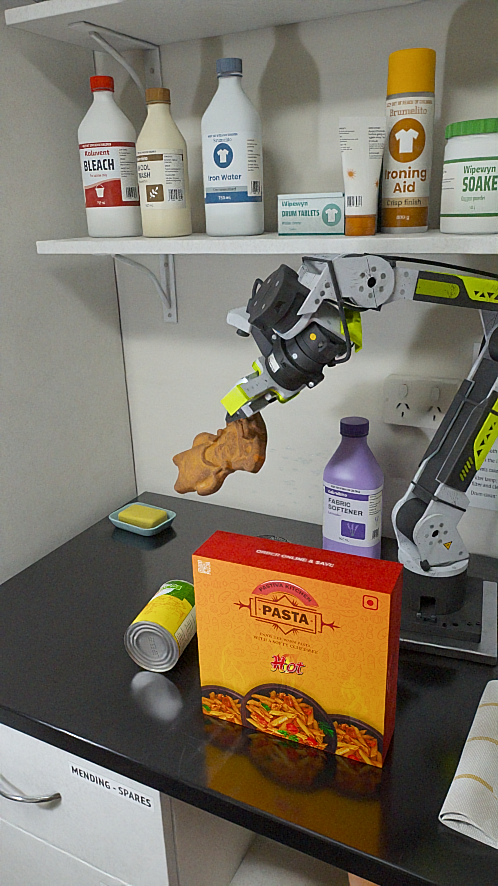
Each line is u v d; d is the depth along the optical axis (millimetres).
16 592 1039
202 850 837
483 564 1073
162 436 1334
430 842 612
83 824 812
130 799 749
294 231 919
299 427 1184
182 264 1185
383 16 915
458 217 793
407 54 803
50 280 1106
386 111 843
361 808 648
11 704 802
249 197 939
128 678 840
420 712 767
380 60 934
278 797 664
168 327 1243
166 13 897
